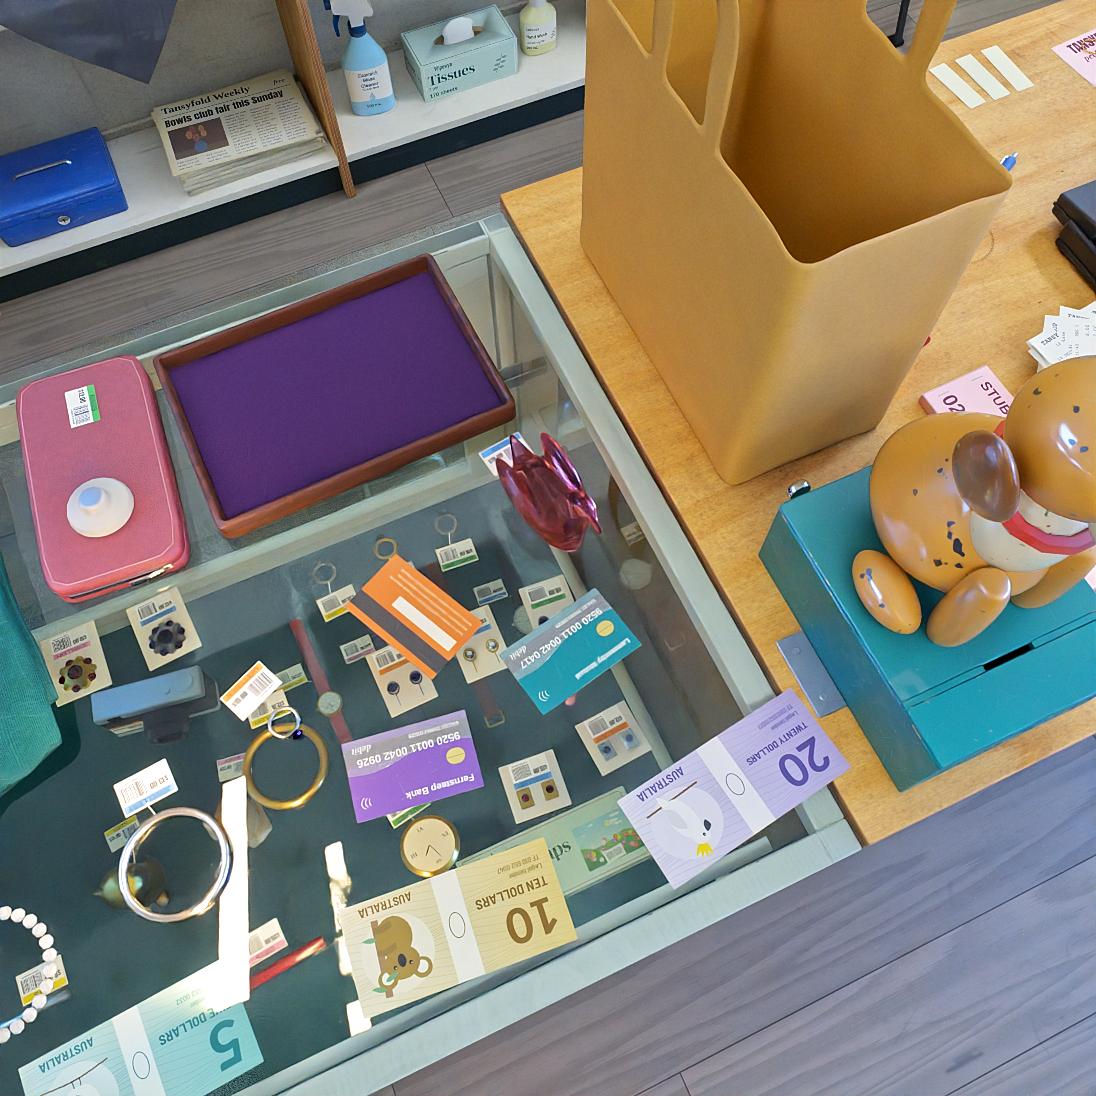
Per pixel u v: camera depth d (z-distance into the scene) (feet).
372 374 2.517
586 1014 4.628
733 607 2.269
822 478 2.404
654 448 2.445
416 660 2.213
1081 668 1.921
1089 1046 4.549
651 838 2.044
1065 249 2.660
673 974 4.697
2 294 6.393
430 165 6.932
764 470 2.380
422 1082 4.515
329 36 6.773
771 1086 4.494
